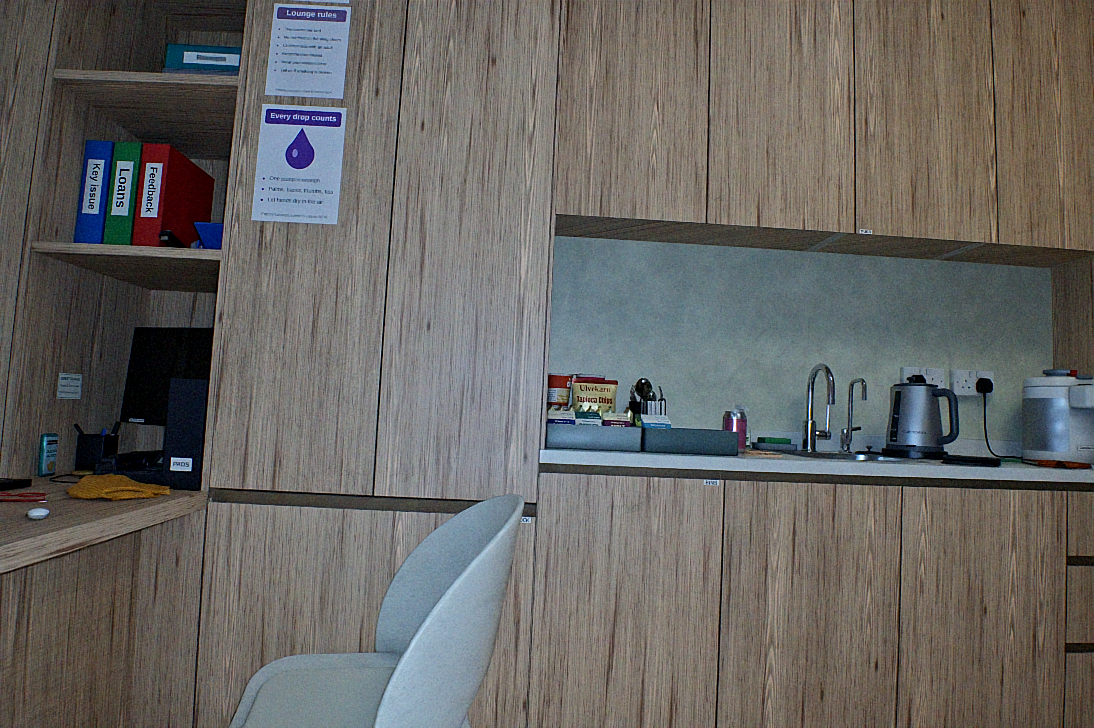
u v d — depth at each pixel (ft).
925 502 5.512
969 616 5.454
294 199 5.461
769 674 5.341
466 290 5.471
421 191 5.519
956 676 5.410
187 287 6.906
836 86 6.648
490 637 3.650
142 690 5.104
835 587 5.421
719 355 7.441
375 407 5.363
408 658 3.128
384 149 5.532
